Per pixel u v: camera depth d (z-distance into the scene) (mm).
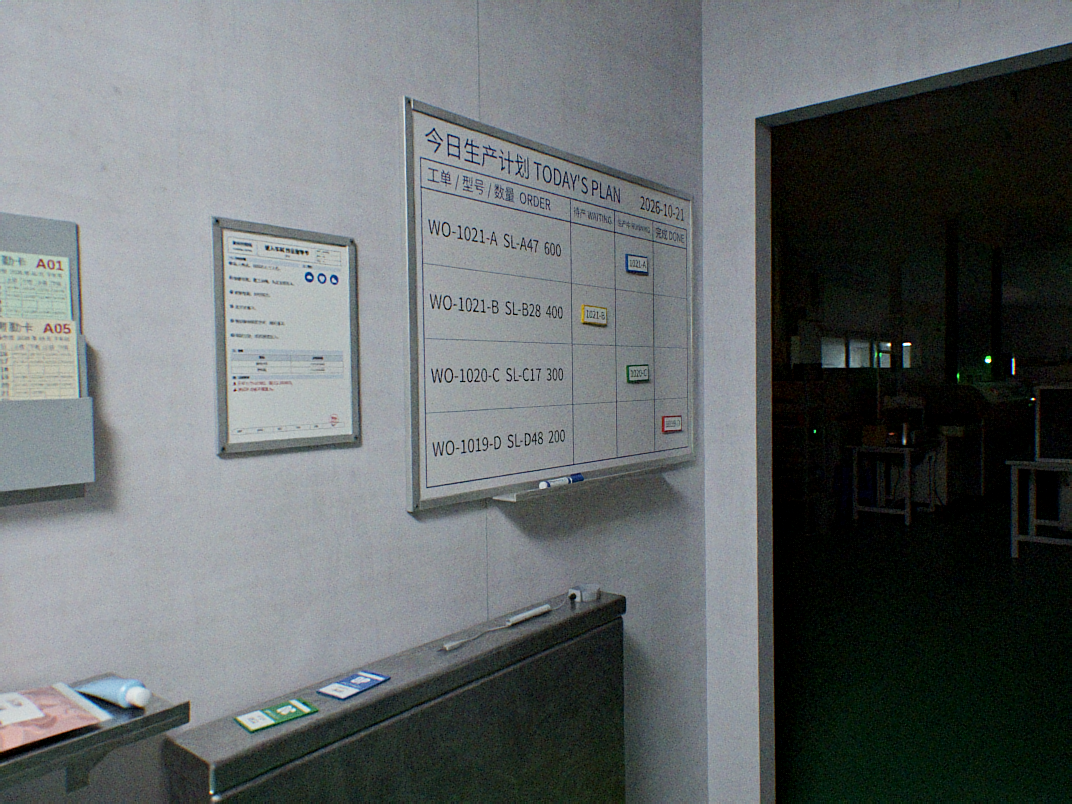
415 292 1351
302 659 1206
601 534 1811
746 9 2075
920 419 9058
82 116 965
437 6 1409
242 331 1120
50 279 934
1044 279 15787
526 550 1607
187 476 1066
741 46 2087
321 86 1224
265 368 1148
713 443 2172
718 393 2158
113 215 992
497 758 1352
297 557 1197
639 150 1921
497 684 1350
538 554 1637
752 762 2131
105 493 987
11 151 909
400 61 1344
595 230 1761
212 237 1082
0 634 904
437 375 1397
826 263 12905
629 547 1901
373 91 1301
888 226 9711
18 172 914
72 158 957
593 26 1771
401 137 1336
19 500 913
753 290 2085
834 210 8693
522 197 1569
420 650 1337
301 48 1197
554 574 1679
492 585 1530
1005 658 3996
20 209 915
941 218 9267
